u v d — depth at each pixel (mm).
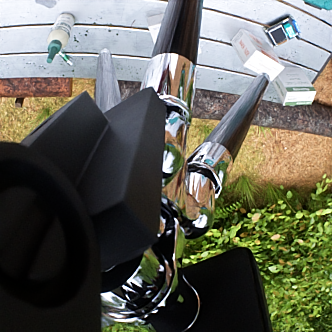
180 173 69
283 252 2312
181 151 60
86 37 507
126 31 508
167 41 76
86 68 579
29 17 435
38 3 413
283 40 523
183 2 86
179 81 68
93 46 530
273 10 469
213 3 461
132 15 476
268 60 484
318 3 376
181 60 72
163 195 61
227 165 91
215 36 534
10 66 530
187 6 85
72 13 451
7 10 405
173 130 61
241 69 618
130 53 559
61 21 423
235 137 108
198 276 76
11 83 1209
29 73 560
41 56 527
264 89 204
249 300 60
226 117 125
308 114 1593
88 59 558
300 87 567
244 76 638
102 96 131
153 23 463
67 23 427
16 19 430
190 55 75
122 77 616
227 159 92
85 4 438
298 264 2307
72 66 567
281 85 586
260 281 67
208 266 77
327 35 511
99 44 528
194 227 70
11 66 530
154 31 470
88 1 434
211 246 2278
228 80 648
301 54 571
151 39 532
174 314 54
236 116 125
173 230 59
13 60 518
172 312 53
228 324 58
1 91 1217
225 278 70
